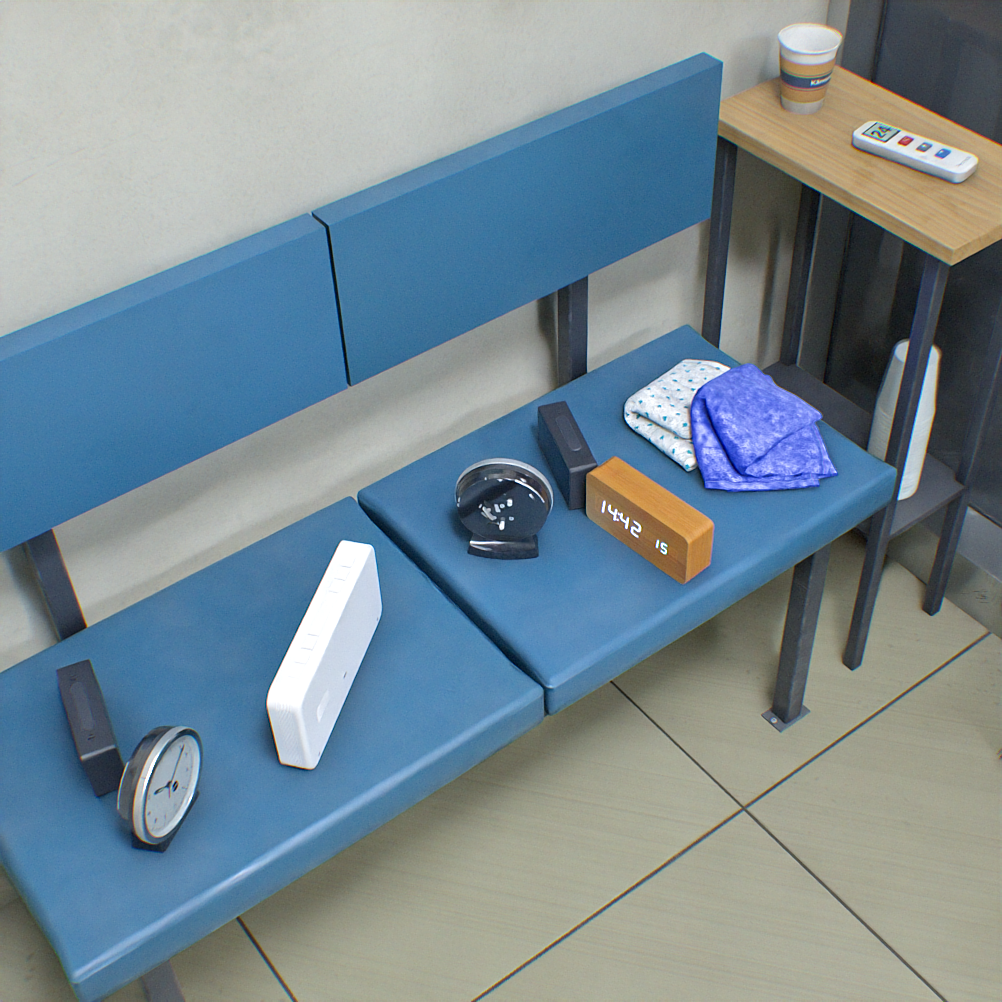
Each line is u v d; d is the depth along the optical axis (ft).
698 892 5.754
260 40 4.353
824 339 7.100
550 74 5.157
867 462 5.395
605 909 5.715
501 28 4.902
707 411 5.365
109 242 4.421
